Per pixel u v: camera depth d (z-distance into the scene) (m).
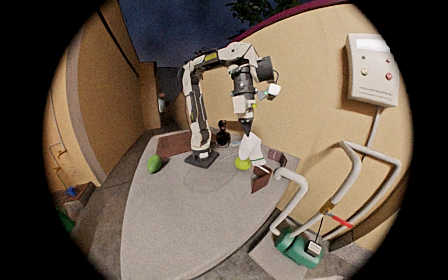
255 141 0.241
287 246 0.219
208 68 0.295
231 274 0.193
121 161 1.128
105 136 0.822
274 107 0.501
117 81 1.103
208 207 0.208
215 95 0.995
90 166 0.405
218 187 0.281
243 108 0.156
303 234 0.303
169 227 0.137
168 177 0.307
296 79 0.343
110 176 0.713
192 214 0.183
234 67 0.200
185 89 0.333
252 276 0.172
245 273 0.194
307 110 0.350
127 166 1.033
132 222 0.111
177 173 0.336
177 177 0.313
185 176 0.323
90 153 0.444
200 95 0.360
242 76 0.193
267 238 0.352
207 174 0.343
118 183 0.666
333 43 0.121
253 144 0.244
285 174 0.264
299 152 0.431
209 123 1.283
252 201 0.225
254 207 0.205
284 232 0.294
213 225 0.160
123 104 1.557
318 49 0.190
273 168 0.364
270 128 0.562
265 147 0.574
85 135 0.381
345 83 0.162
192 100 0.324
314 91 0.293
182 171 0.351
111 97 0.975
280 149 0.533
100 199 0.353
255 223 0.162
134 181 0.247
